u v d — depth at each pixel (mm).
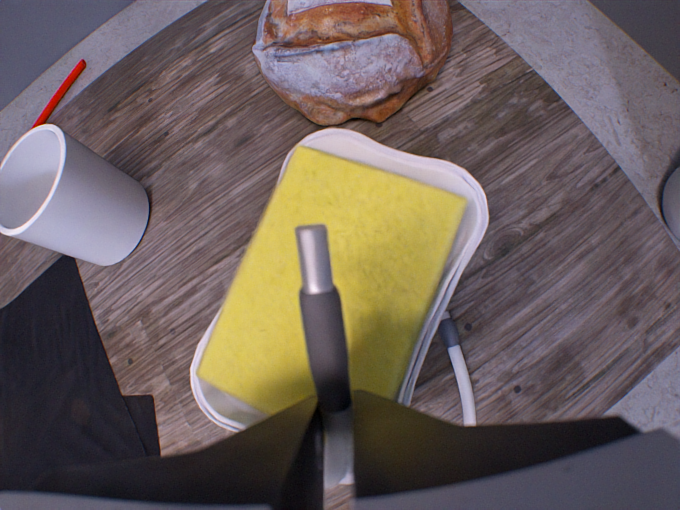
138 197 285
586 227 239
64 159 204
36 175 248
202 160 302
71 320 291
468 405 222
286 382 131
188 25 346
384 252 136
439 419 60
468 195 155
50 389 280
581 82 265
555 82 269
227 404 162
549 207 247
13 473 269
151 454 254
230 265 277
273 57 246
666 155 240
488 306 241
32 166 241
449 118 274
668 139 242
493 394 228
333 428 86
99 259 275
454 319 243
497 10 293
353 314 133
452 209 135
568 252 238
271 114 300
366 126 283
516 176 256
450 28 254
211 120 310
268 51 242
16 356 291
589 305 228
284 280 140
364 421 65
